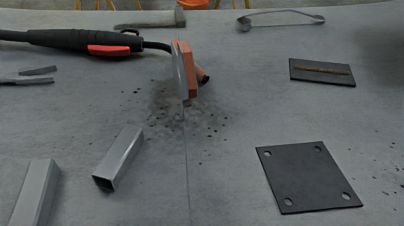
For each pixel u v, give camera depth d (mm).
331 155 347
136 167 329
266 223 284
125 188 310
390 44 534
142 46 490
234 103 414
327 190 309
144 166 331
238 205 297
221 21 601
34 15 601
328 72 462
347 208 298
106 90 430
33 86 434
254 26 568
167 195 304
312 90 437
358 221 289
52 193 298
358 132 376
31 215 262
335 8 648
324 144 360
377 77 462
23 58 487
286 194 304
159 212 290
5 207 294
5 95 418
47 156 340
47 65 456
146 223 282
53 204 296
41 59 486
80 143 355
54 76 453
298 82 452
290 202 301
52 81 439
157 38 547
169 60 493
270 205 298
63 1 2683
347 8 647
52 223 282
